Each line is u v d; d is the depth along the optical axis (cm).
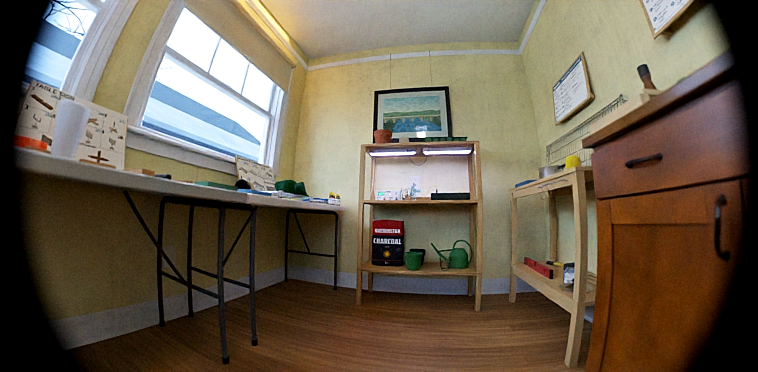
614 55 80.3
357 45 232.2
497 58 206.7
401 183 203.5
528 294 154.7
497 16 176.7
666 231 29.8
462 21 189.4
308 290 176.3
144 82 81.0
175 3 88.4
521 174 182.6
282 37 195.8
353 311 140.8
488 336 101.1
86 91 54.1
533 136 185.9
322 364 79.6
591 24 92.0
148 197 86.8
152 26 79.9
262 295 151.1
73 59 49.1
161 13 83.0
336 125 228.1
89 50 52.9
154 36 81.1
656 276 30.6
